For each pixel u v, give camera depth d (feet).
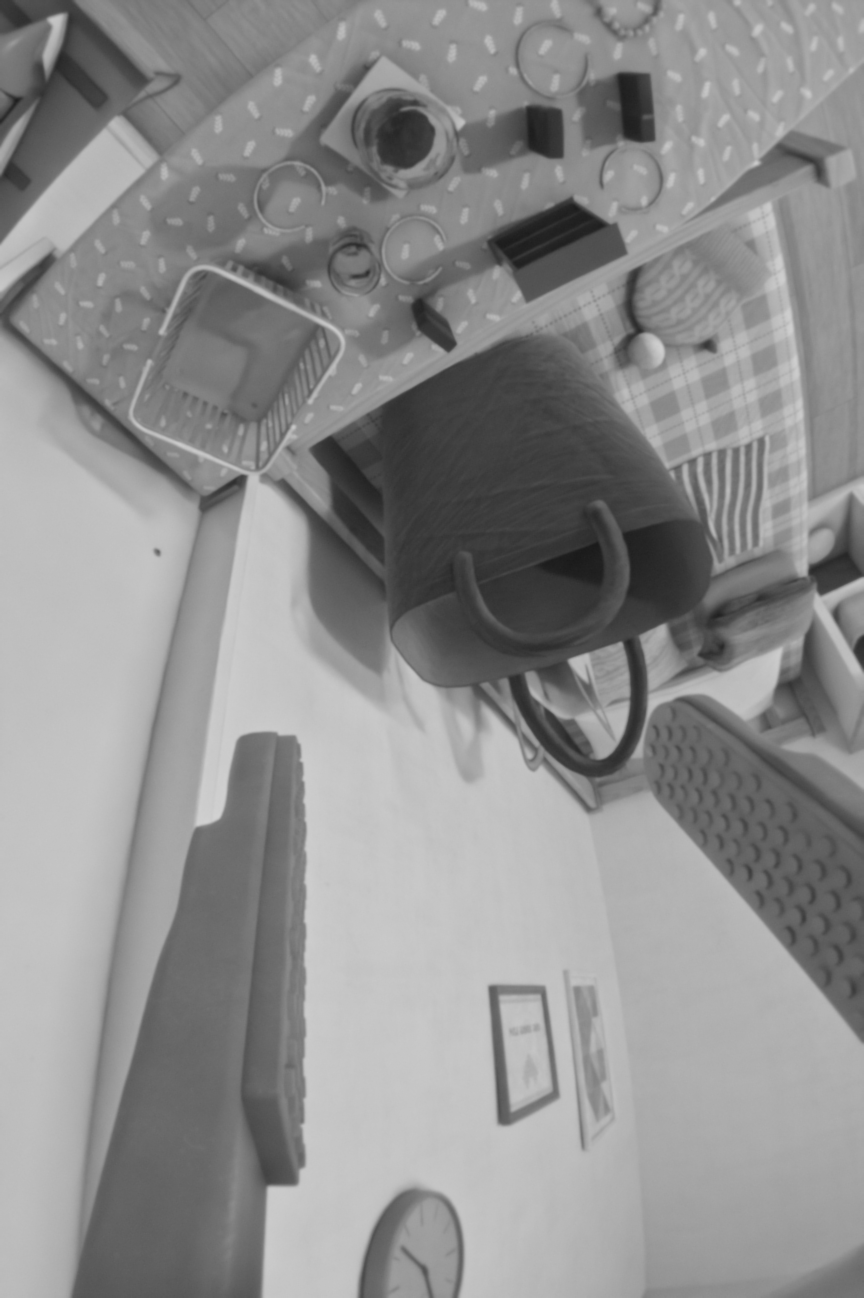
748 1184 3.028
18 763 1.230
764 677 4.830
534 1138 2.435
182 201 1.382
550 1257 1.995
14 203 1.351
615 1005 4.784
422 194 1.356
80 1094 0.948
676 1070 4.209
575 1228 2.344
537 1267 1.864
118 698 1.567
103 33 1.030
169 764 1.491
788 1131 3.144
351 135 1.198
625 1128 3.787
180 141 1.266
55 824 1.241
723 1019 4.246
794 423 3.102
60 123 1.196
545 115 1.049
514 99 1.143
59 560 1.579
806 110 0.998
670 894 5.388
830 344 4.055
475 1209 1.767
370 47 1.075
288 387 1.741
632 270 2.540
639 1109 4.164
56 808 1.262
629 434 2.164
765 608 3.907
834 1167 2.629
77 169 2.544
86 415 1.905
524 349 2.771
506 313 1.604
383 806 2.598
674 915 5.224
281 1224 1.129
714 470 3.435
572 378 2.481
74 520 1.685
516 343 2.832
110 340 1.700
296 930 0.194
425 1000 2.207
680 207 1.290
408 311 1.620
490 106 1.164
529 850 4.140
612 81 1.069
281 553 2.755
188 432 1.723
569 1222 2.322
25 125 1.166
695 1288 2.531
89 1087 0.973
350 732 2.623
